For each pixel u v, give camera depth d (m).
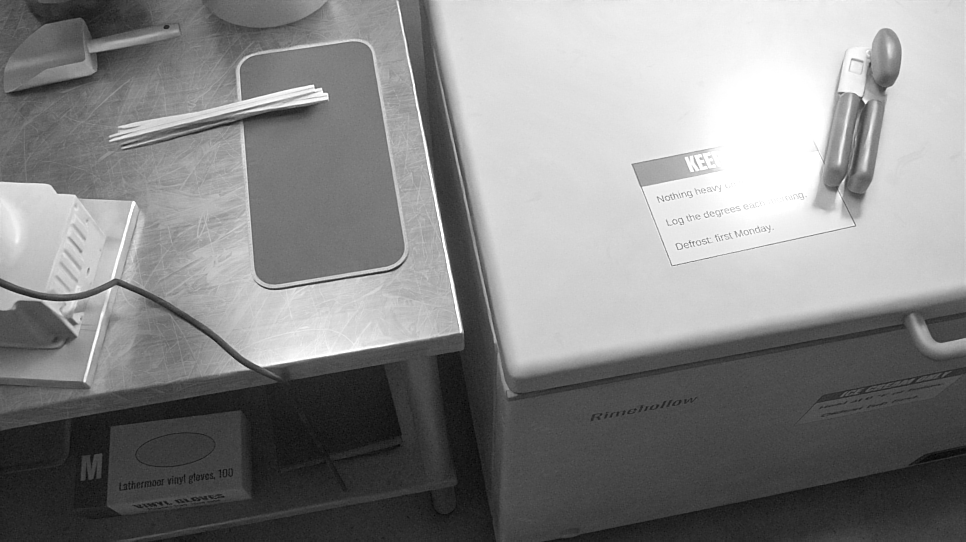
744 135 0.909
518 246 0.844
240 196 0.882
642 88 0.935
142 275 0.840
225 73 0.954
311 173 0.890
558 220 0.858
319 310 0.826
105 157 0.901
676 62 0.952
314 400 1.376
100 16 0.989
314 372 0.828
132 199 0.878
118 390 0.787
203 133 0.917
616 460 1.133
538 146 0.898
